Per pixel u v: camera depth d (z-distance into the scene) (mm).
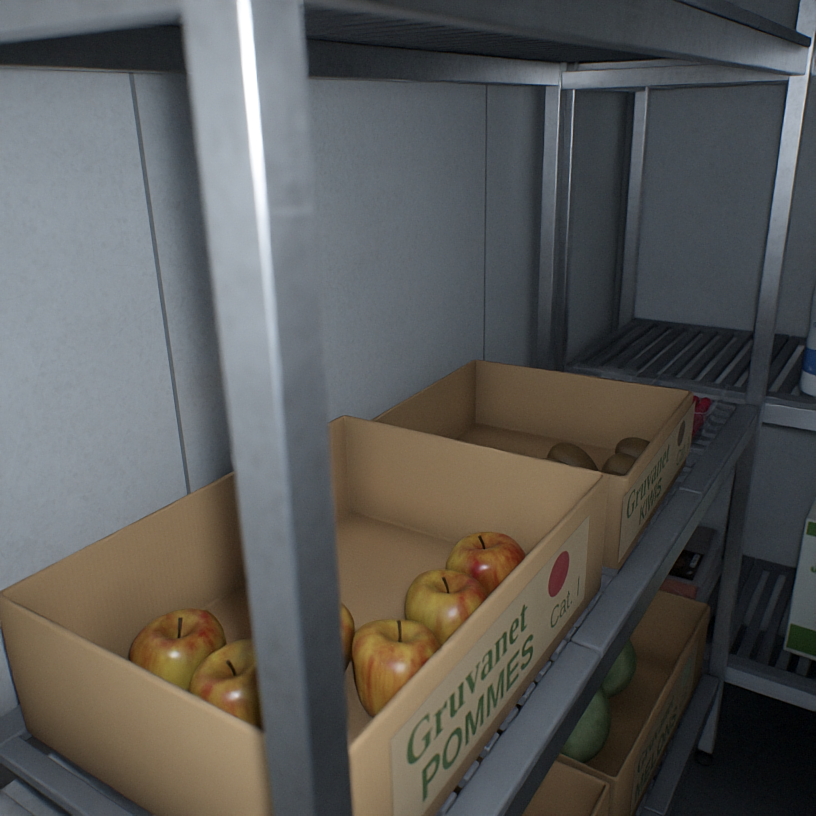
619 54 1055
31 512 611
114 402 658
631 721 1255
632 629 742
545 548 587
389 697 550
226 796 447
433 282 1058
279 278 241
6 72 537
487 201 1146
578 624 700
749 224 1544
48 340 598
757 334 1149
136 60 577
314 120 805
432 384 998
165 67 599
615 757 1186
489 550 673
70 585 587
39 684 541
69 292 606
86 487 650
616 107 1517
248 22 213
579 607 687
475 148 1090
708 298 1631
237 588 742
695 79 1093
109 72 602
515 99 1164
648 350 1461
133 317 660
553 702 598
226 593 733
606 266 1628
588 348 1623
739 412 1154
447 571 648
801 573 1357
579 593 679
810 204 1476
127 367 663
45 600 571
